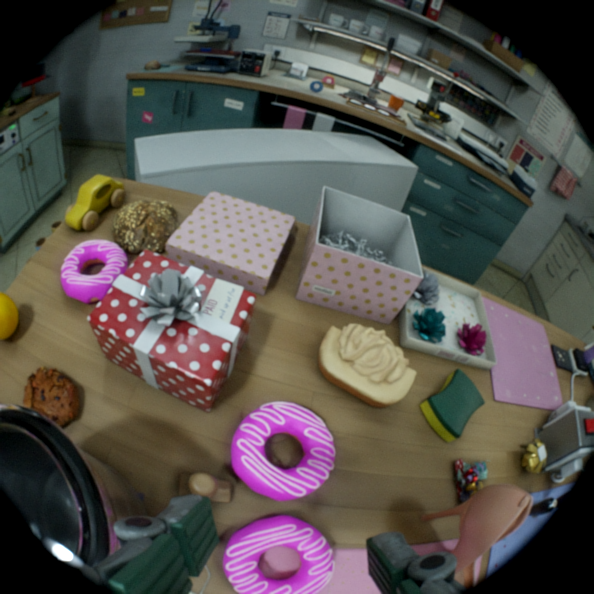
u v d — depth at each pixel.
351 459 0.311
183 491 0.241
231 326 0.294
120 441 0.267
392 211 0.466
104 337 0.273
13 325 0.276
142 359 0.269
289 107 1.402
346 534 0.252
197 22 1.437
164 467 0.264
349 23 1.343
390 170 1.197
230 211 0.480
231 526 0.240
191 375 0.255
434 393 0.388
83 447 0.247
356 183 1.172
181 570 0.050
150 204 0.451
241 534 0.216
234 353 0.322
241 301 0.315
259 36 1.515
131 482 0.242
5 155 1.018
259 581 0.183
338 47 1.501
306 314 0.428
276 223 0.484
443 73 1.289
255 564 0.196
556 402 0.415
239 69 1.351
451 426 0.327
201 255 0.408
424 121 1.498
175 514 0.069
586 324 1.454
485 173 1.331
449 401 0.351
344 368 0.349
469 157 1.361
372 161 1.135
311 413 0.308
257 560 0.202
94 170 2.059
